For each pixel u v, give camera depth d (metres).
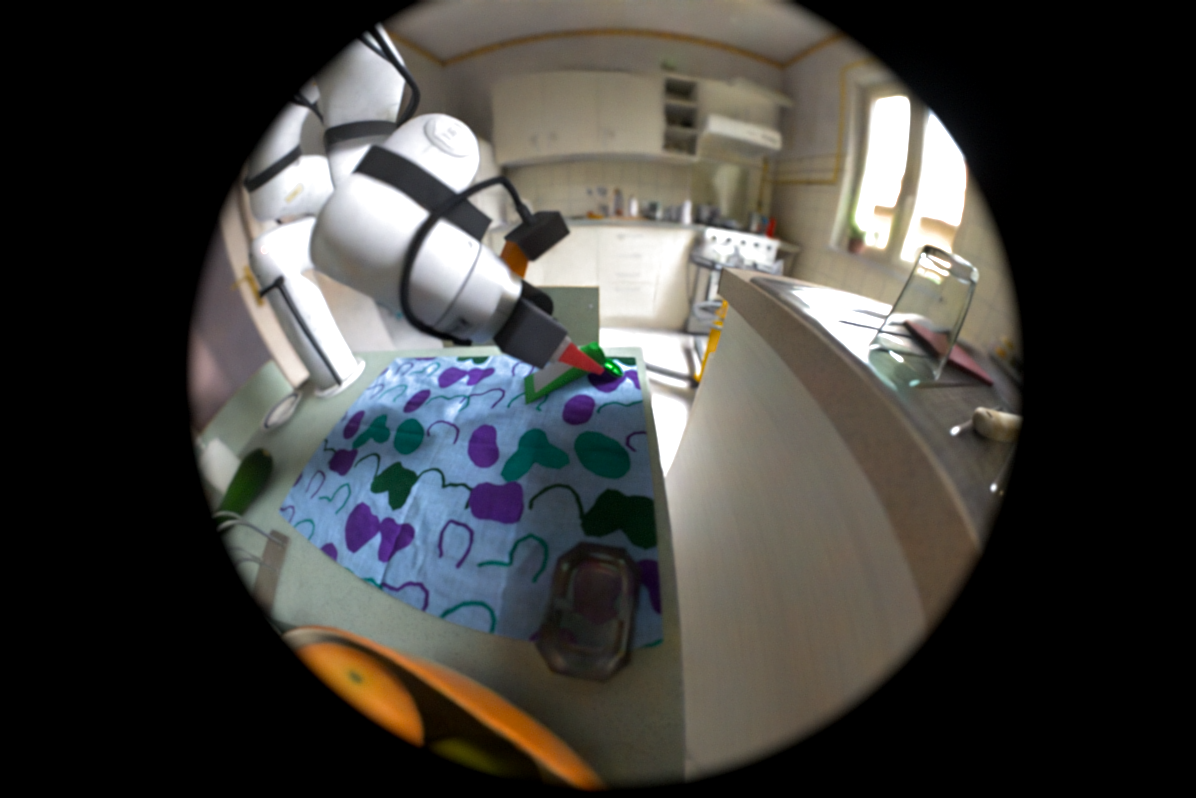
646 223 1.422
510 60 0.896
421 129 0.083
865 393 0.083
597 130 1.192
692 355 1.722
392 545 0.133
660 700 0.066
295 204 0.127
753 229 1.432
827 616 0.064
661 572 0.141
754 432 0.192
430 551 0.138
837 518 0.087
